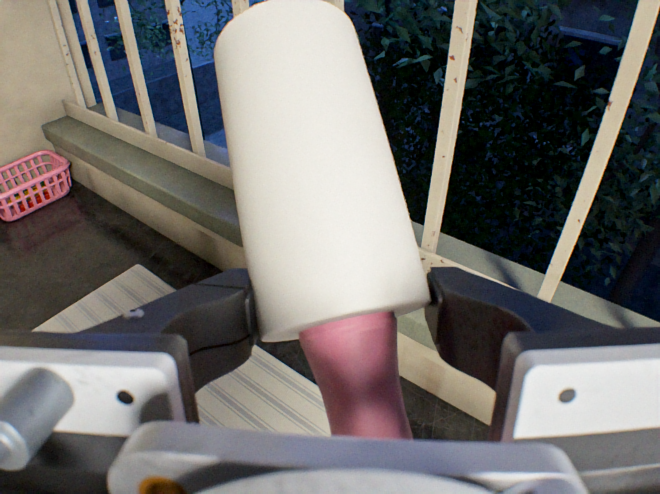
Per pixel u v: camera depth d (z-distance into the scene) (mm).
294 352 493
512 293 111
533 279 433
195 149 586
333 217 113
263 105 125
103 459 61
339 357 117
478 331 109
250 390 440
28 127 752
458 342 114
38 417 56
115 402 64
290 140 120
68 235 668
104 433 66
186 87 531
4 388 64
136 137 664
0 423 51
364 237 113
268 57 127
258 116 125
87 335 71
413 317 398
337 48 132
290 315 111
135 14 11450
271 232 117
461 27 298
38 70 728
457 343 115
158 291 553
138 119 768
